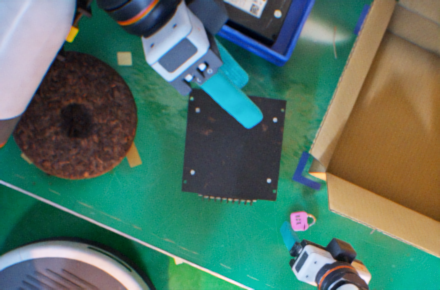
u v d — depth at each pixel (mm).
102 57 1012
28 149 998
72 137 1009
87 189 1044
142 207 1062
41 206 1796
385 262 1144
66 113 1004
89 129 1014
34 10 494
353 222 1122
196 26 535
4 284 1567
